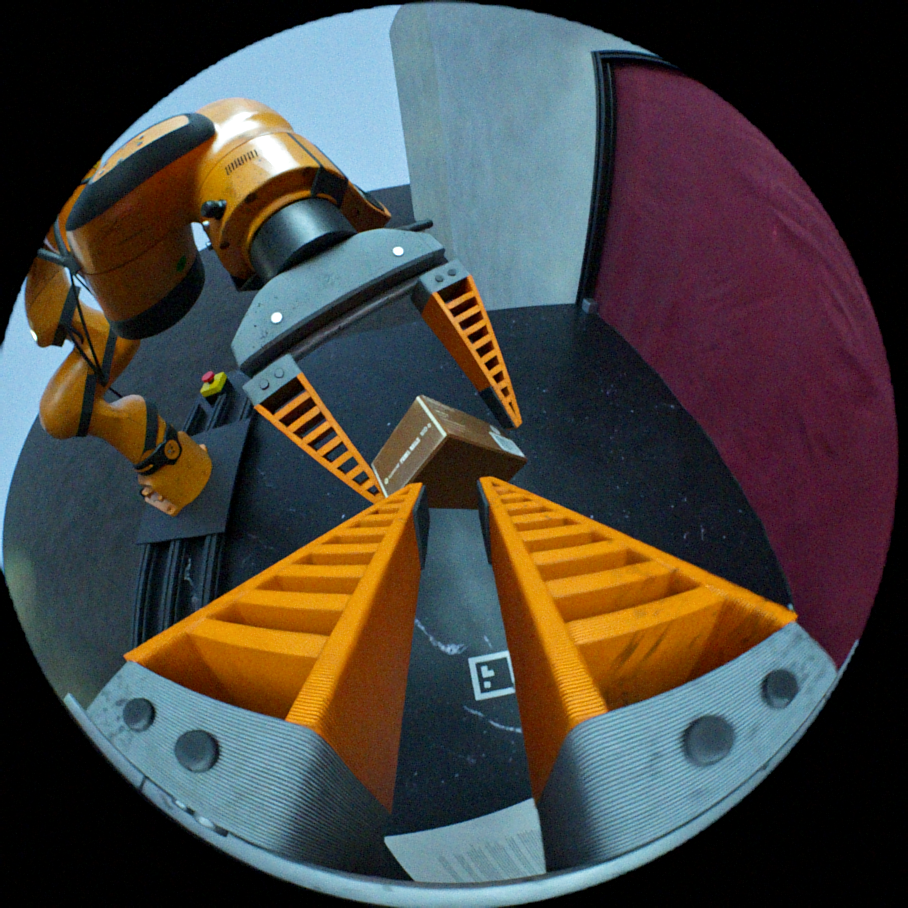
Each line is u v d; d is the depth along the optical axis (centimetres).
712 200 30.5
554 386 65.6
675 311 54.1
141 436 38.2
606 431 56.9
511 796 23.7
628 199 52.0
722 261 36.0
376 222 18.0
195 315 348.2
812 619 22.4
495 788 24.7
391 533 5.8
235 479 53.8
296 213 11.0
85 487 164.5
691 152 27.1
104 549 127.0
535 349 74.3
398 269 13.5
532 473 52.9
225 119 7.5
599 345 74.4
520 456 15.9
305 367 79.0
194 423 69.4
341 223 12.2
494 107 90.1
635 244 58.2
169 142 5.3
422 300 15.7
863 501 14.3
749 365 38.6
